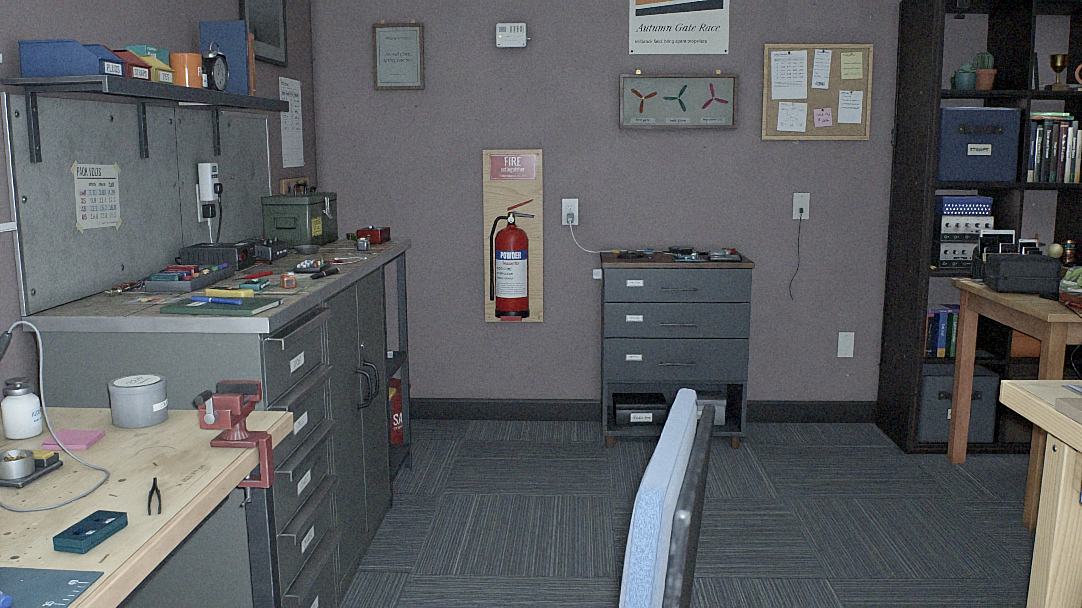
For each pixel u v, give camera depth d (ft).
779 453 11.870
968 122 11.020
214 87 8.181
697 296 11.602
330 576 7.610
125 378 5.289
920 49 11.248
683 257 11.674
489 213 12.868
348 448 8.234
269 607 5.383
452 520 9.817
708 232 12.794
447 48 12.526
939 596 8.002
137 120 7.517
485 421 13.363
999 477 10.873
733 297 11.580
